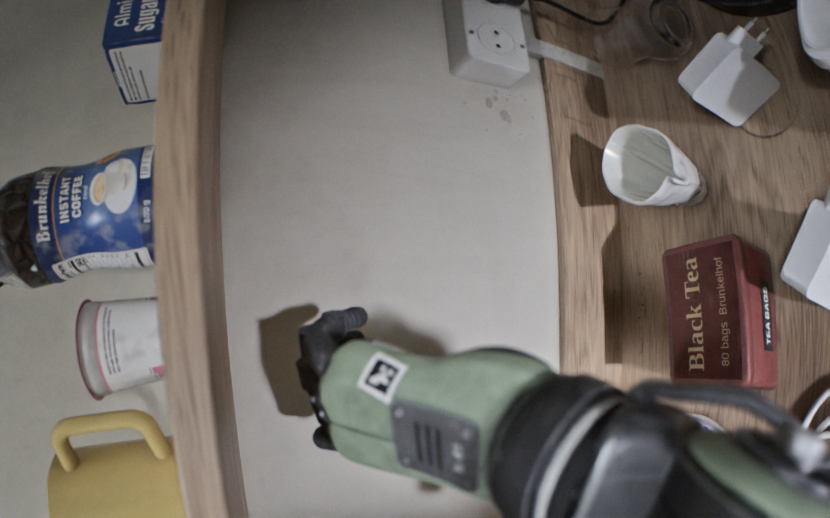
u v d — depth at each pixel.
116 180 0.180
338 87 0.299
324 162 0.325
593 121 0.355
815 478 0.083
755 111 0.201
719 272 0.264
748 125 0.215
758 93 0.180
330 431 0.217
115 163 0.179
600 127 0.360
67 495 0.231
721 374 0.290
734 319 0.264
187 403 0.171
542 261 0.413
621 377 0.475
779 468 0.083
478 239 0.388
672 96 0.270
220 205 0.308
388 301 0.387
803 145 0.177
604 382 0.137
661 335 0.402
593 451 0.127
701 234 0.315
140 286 0.320
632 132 0.275
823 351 0.234
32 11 0.164
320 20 0.263
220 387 0.220
